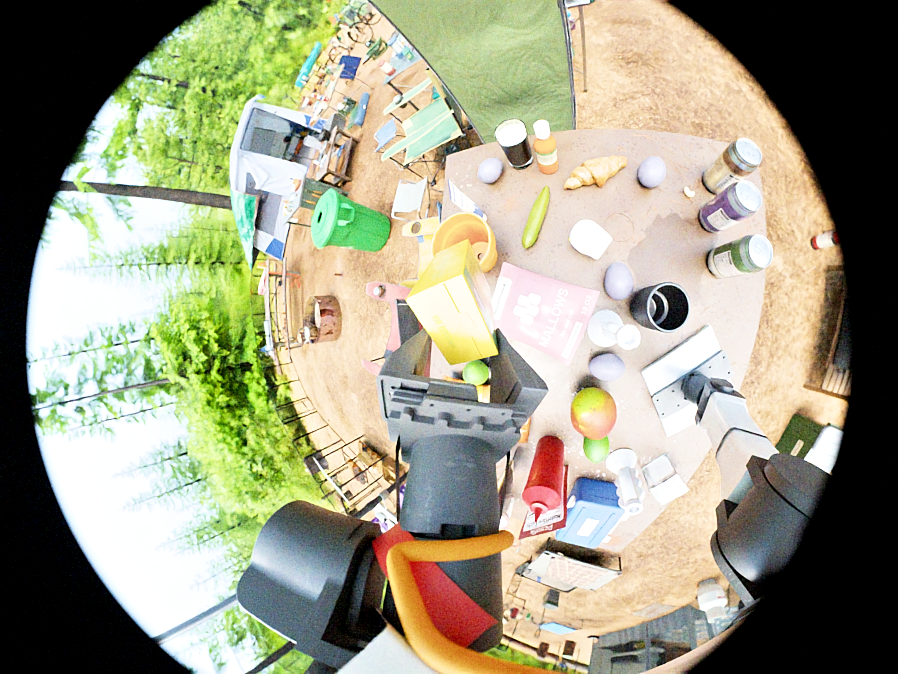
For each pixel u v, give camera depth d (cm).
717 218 11.5
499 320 41.7
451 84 24.4
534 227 34.9
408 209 128.5
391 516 163.7
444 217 50.4
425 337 14.3
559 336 34.6
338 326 274.0
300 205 179.7
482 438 10.4
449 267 14.1
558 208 33.7
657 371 26.4
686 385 21.3
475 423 9.7
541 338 36.5
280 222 387.6
